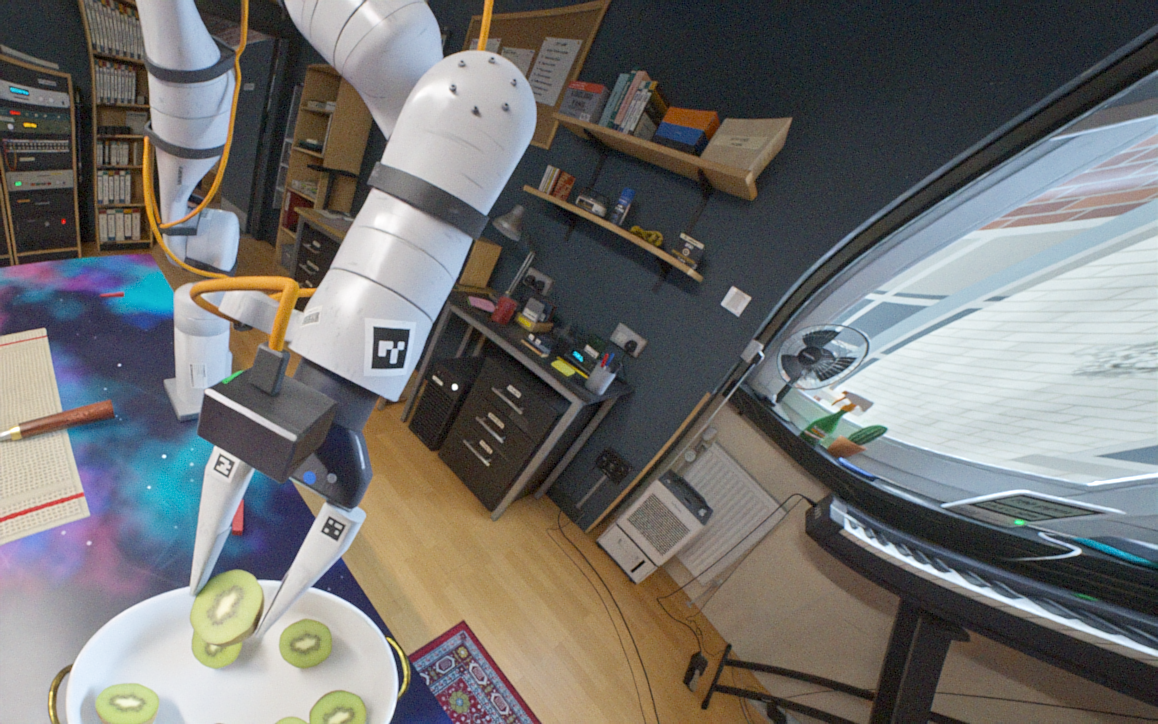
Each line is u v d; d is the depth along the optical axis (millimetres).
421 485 1891
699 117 918
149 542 518
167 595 398
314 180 3010
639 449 1615
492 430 1706
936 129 784
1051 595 852
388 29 164
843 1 842
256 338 2509
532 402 1509
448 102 161
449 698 1198
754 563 1470
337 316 204
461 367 1892
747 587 1508
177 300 586
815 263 915
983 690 1054
